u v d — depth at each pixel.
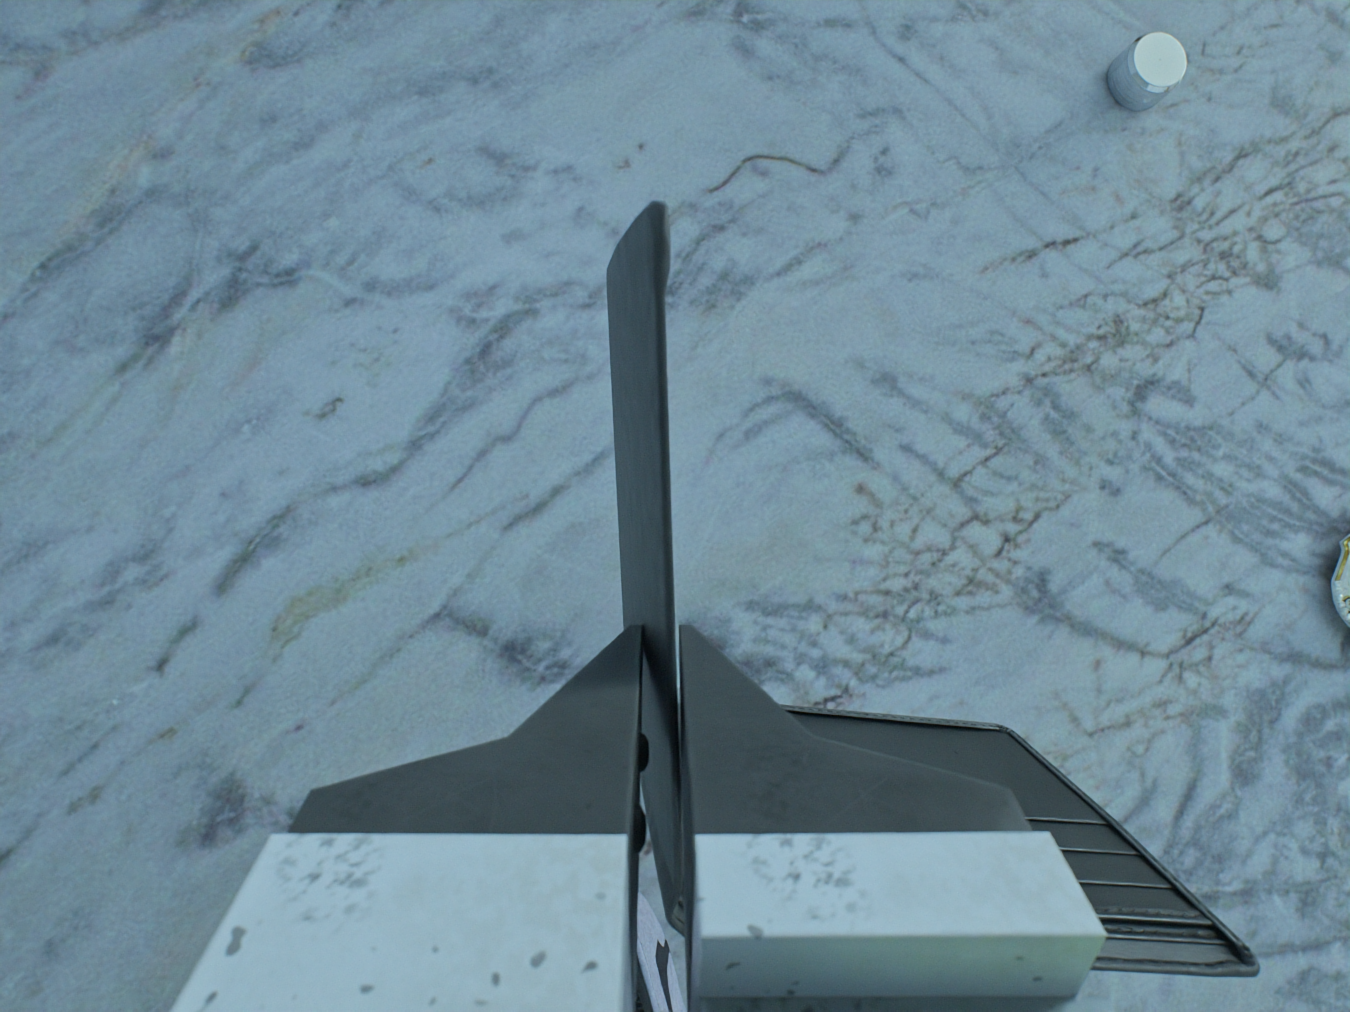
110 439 0.334
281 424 0.344
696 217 0.376
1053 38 0.408
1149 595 0.393
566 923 0.066
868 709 0.370
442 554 0.349
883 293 0.386
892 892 0.069
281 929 0.065
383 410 0.350
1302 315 0.416
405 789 0.082
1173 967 0.140
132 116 0.345
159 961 0.323
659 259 0.096
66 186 0.340
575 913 0.067
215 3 0.353
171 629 0.332
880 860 0.072
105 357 0.337
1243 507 0.404
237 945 0.064
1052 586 0.387
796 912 0.067
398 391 0.352
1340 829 0.397
